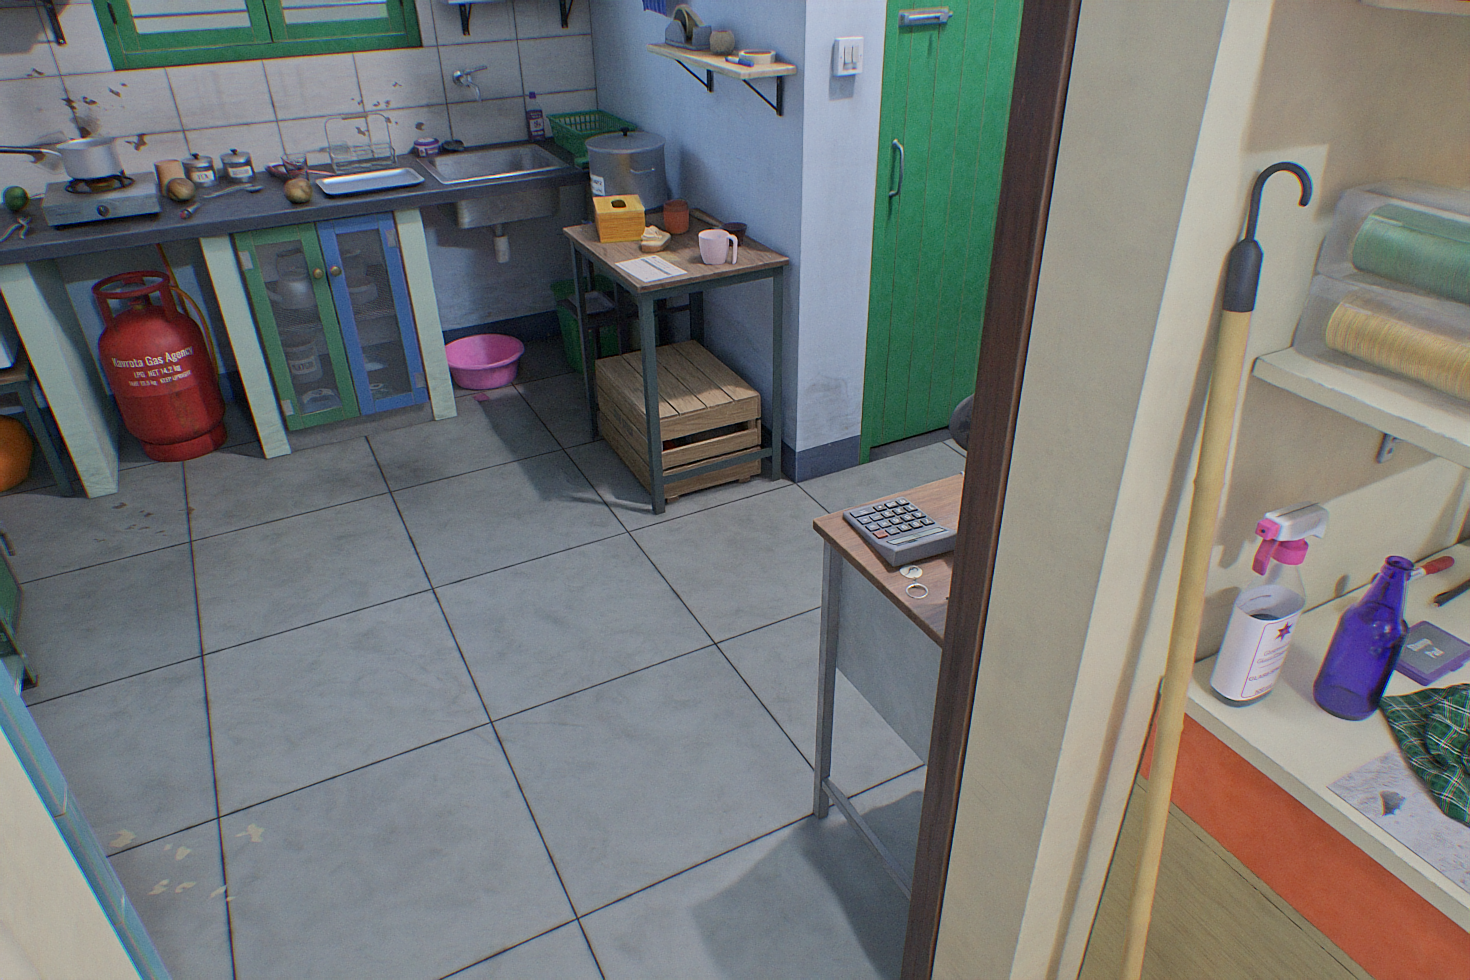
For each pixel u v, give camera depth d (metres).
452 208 3.477
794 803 2.153
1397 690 1.166
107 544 3.037
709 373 3.294
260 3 3.344
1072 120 0.909
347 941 1.886
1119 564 1.038
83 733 2.359
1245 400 1.005
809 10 2.546
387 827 2.112
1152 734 1.237
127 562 2.955
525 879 1.998
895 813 2.126
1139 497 0.998
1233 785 1.141
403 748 2.305
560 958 1.850
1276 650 1.104
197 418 3.416
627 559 2.935
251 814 2.147
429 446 3.540
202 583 2.861
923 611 1.517
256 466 3.434
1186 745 1.190
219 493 3.284
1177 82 0.803
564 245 4.211
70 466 3.451
